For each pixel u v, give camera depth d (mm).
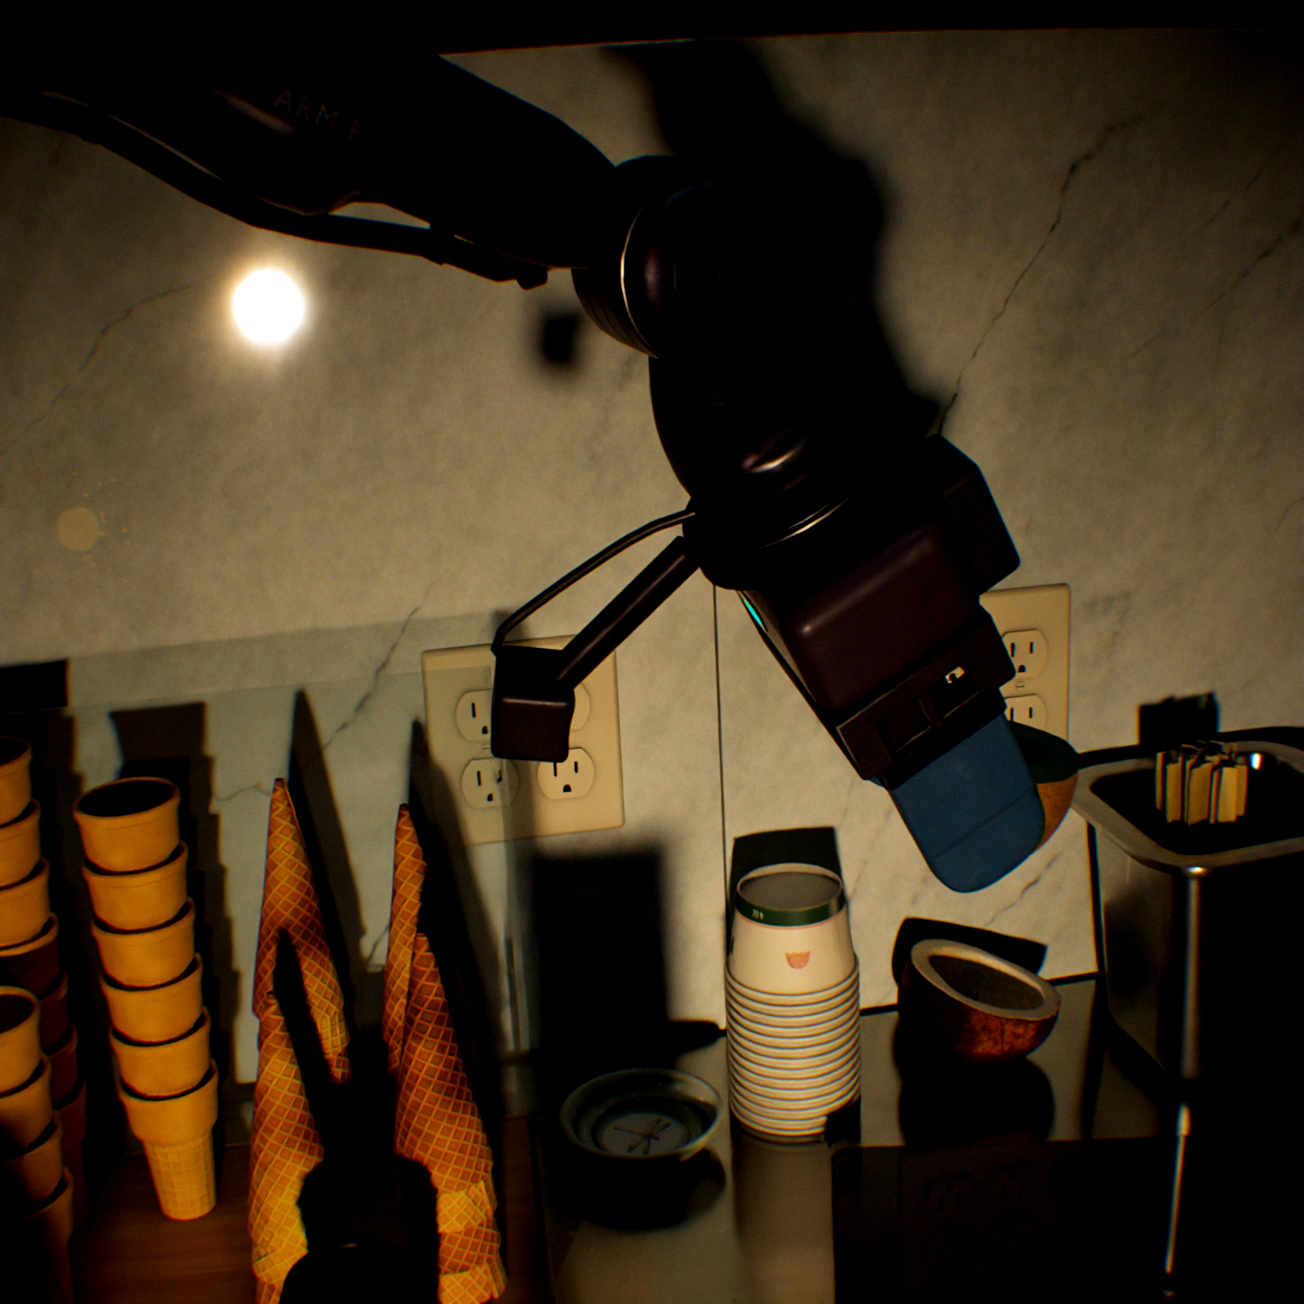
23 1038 783
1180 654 1118
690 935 1109
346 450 994
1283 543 1111
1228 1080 1030
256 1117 819
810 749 1090
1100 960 1167
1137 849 973
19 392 953
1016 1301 827
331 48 401
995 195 1019
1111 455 1074
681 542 513
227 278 957
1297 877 986
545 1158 1004
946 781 509
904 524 474
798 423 476
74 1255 892
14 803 844
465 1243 835
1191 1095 1019
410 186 428
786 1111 1008
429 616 1027
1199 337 1064
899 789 506
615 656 1049
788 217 1002
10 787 840
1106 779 1079
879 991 1143
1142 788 1086
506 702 515
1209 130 1031
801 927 984
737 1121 1030
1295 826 1073
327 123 405
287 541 1001
